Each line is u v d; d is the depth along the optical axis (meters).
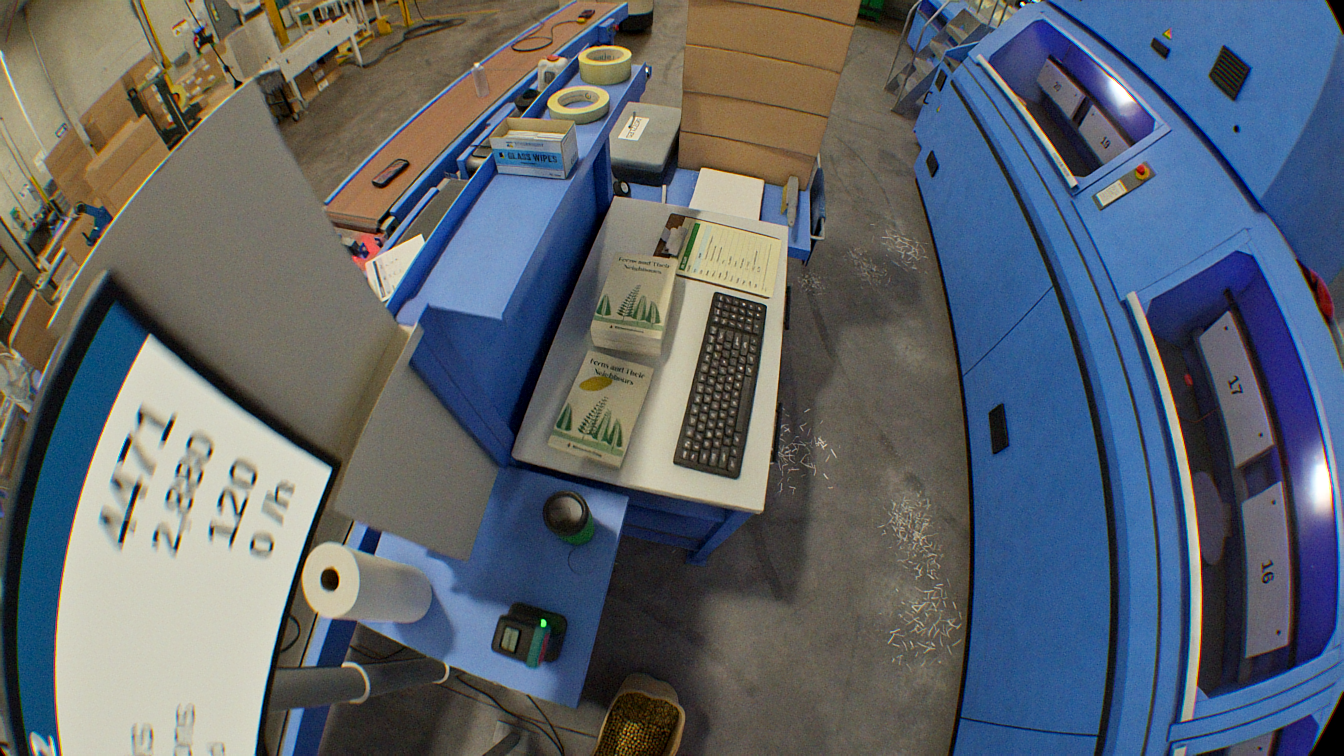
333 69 4.018
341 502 0.375
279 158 0.262
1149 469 0.778
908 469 1.883
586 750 1.288
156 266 0.174
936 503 1.796
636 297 1.000
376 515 0.490
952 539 1.706
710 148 1.401
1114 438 0.938
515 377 0.957
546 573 0.842
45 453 0.075
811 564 1.677
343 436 0.415
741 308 1.060
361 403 0.436
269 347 0.299
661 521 1.495
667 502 1.015
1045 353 1.386
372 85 3.897
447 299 0.534
